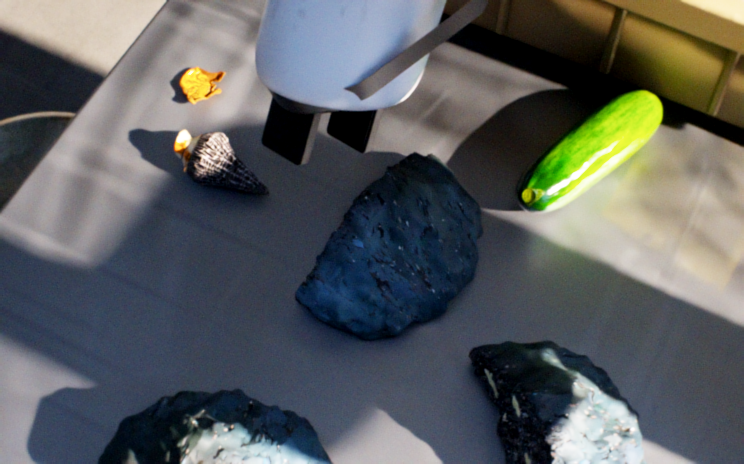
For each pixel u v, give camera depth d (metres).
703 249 0.652
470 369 0.609
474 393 0.603
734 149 0.687
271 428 0.557
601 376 0.591
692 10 0.615
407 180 0.608
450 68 0.707
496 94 0.699
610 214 0.660
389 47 0.447
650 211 0.663
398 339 0.616
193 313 0.618
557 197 0.638
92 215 0.644
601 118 0.654
